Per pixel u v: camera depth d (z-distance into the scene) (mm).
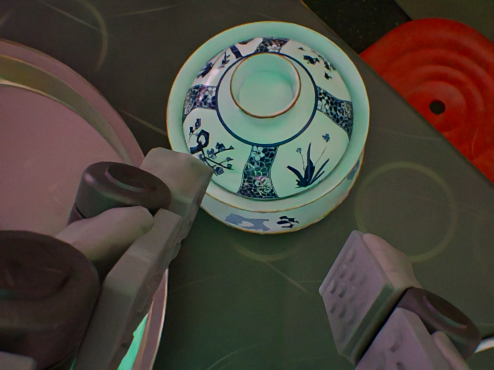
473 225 231
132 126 256
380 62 577
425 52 575
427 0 966
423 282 226
